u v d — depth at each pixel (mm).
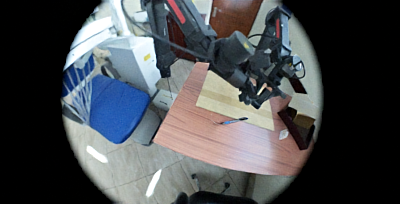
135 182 631
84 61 281
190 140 295
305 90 455
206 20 1316
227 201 314
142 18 1292
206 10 1178
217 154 272
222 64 183
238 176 745
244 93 212
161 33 271
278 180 416
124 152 784
